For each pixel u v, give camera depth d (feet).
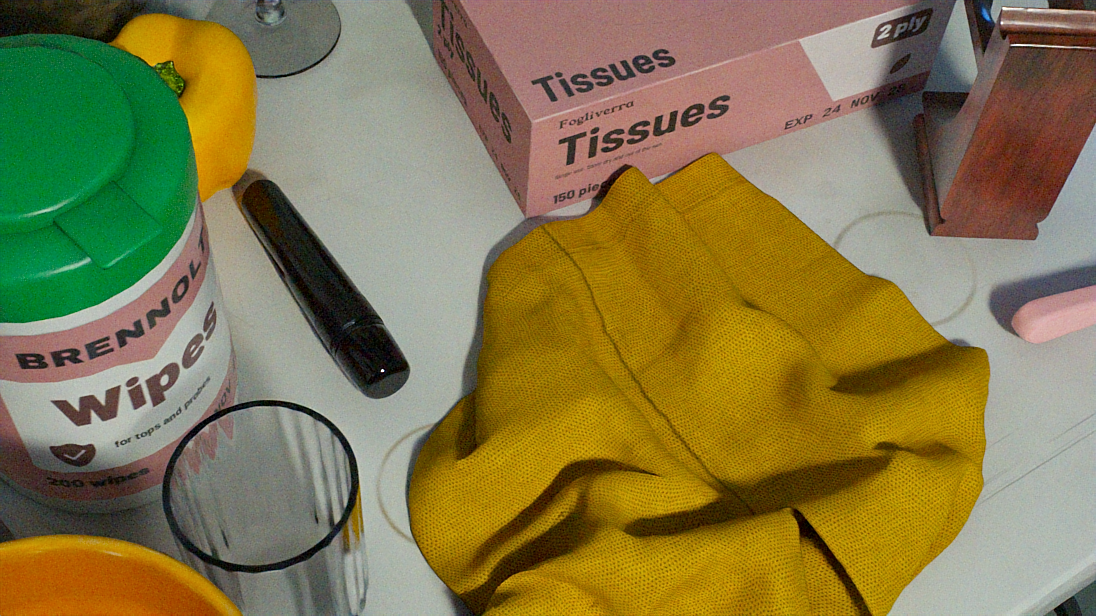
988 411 2.197
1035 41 2.032
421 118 2.466
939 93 2.444
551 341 2.127
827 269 2.320
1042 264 2.354
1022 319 2.216
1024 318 2.214
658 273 2.262
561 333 2.134
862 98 2.492
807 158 2.456
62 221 1.607
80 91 1.694
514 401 2.071
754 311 2.178
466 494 2.026
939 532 2.006
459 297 2.268
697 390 2.171
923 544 1.982
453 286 2.279
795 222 2.370
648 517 1.992
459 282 2.284
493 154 2.404
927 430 2.103
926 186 2.408
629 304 2.263
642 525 1.984
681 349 2.204
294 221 2.247
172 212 1.681
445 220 2.349
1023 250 2.368
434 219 2.349
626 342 2.223
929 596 2.027
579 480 1.996
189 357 1.883
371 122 2.456
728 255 2.327
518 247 2.280
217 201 2.350
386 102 2.482
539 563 1.922
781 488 2.089
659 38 2.275
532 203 2.327
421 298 2.264
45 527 2.024
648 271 2.276
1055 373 2.240
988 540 2.078
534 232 2.288
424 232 2.334
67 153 1.643
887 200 2.413
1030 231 2.359
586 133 2.245
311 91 2.488
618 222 2.326
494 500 2.032
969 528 2.087
